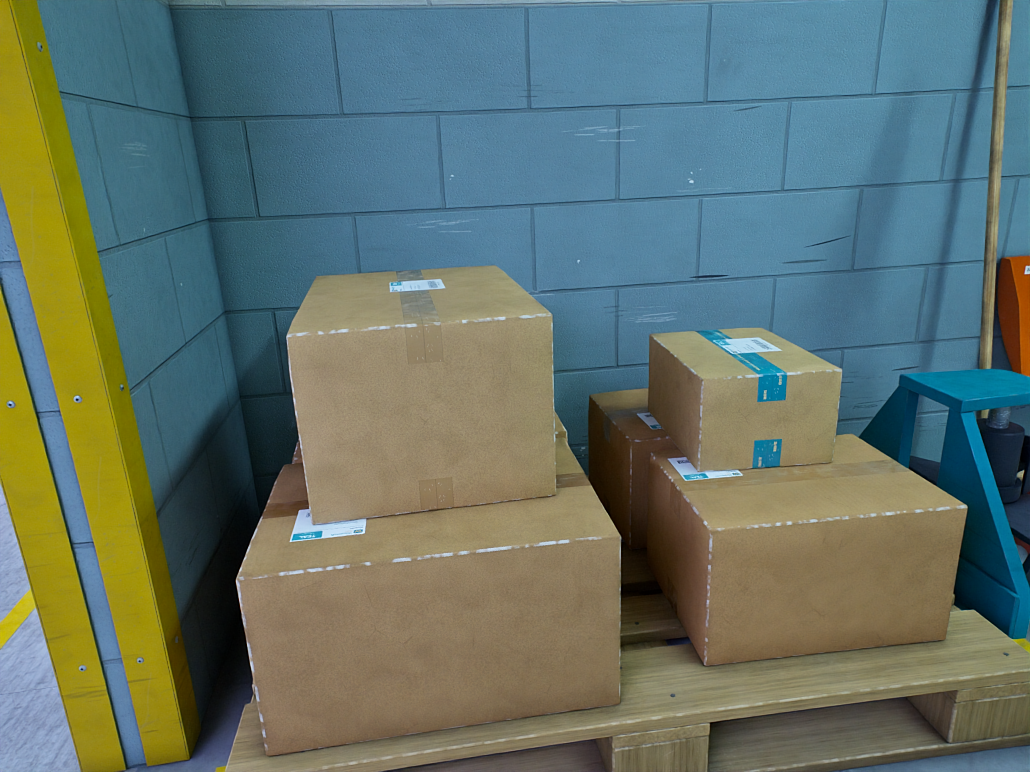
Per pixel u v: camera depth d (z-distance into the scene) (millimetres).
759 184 1681
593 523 986
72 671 1088
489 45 1506
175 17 1412
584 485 1099
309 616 922
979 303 1861
